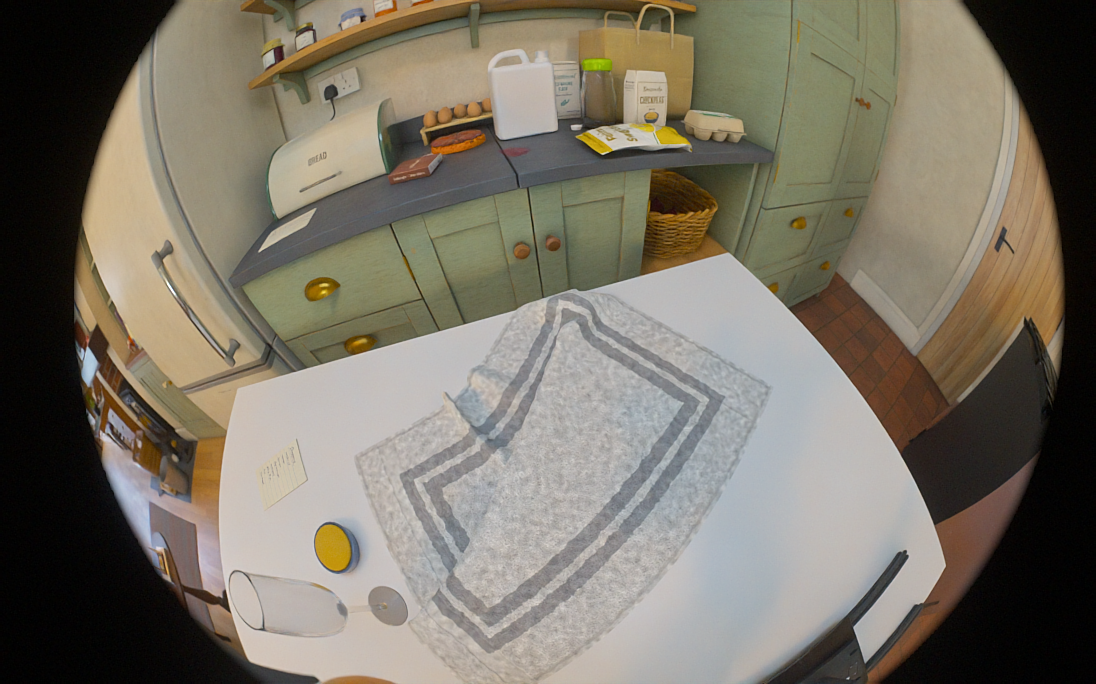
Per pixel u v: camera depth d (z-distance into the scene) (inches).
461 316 28.57
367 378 16.87
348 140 21.88
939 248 31.03
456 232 22.90
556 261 27.82
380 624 6.28
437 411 15.18
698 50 29.08
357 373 17.13
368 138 22.41
